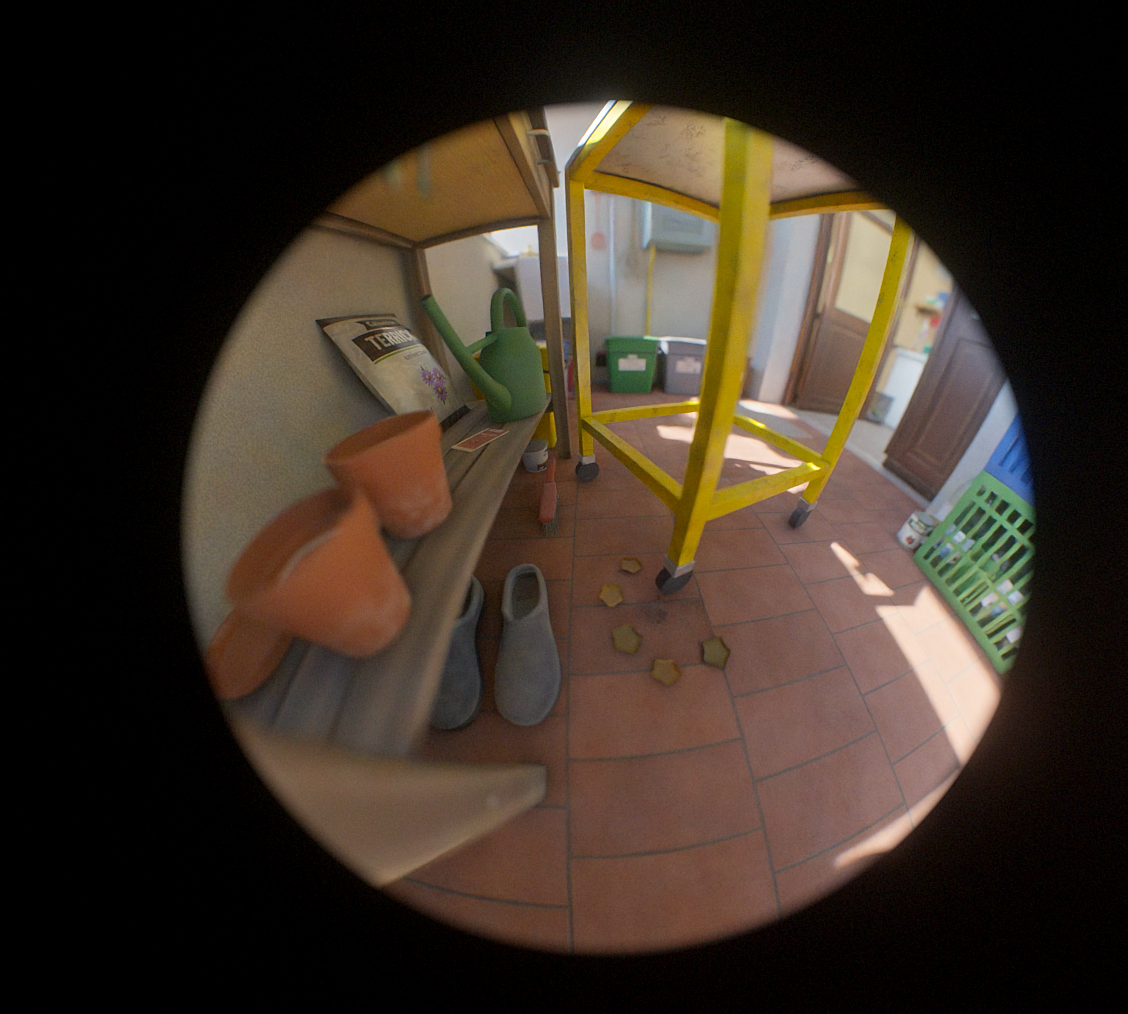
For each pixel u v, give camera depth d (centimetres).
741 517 64.3
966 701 21.4
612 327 159.2
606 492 72.9
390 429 25.8
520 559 54.3
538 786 21.9
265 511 22.6
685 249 118.5
